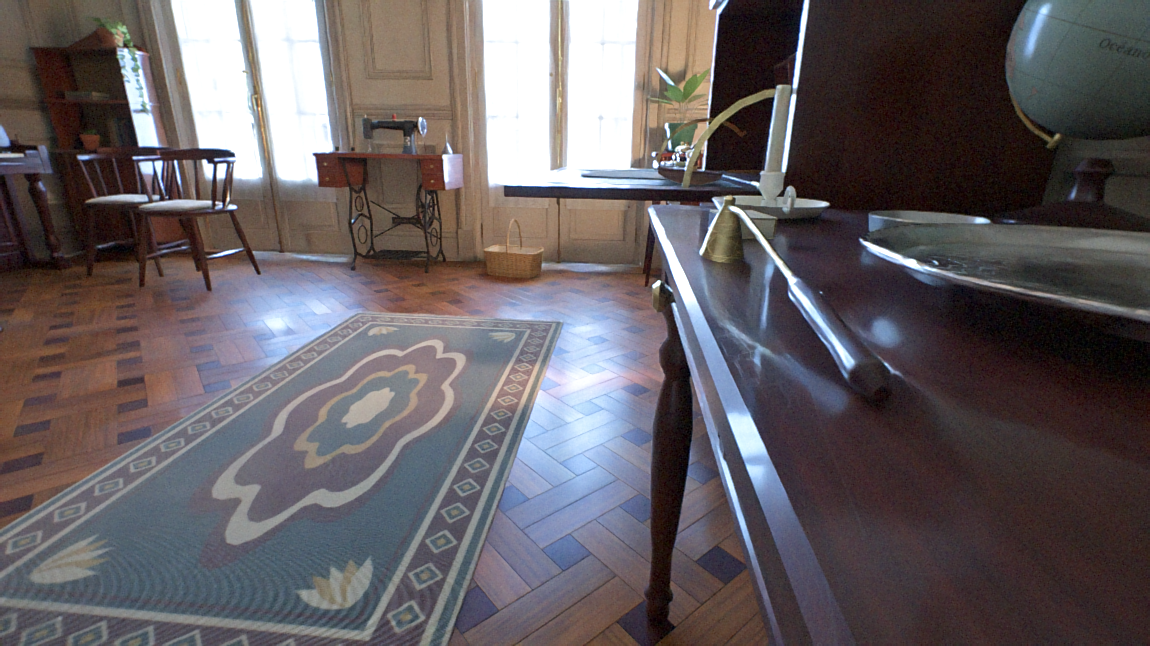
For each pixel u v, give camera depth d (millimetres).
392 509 1220
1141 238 366
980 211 866
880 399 170
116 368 1956
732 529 1188
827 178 870
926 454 145
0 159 2820
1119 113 512
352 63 3549
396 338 2293
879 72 816
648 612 942
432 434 1539
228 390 1801
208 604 961
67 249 3778
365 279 3305
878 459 142
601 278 3449
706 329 246
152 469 1350
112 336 2271
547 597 999
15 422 1573
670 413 803
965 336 240
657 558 902
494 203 3798
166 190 3468
